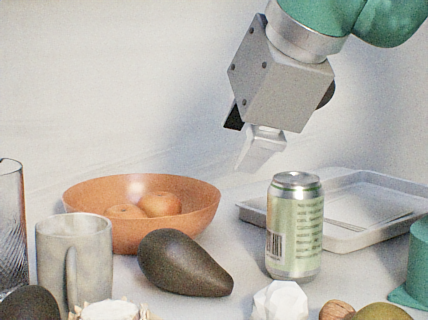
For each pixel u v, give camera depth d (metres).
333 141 1.517
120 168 1.244
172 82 1.269
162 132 1.278
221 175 1.369
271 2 0.718
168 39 1.248
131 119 1.238
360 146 1.565
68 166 1.188
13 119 1.121
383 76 1.564
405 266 1.018
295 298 0.818
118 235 1.008
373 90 1.555
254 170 0.798
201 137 1.326
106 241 0.852
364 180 1.366
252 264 1.019
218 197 1.096
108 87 1.202
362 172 1.363
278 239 0.943
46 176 1.170
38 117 1.143
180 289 0.907
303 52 0.718
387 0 0.657
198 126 1.318
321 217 0.947
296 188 0.927
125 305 0.532
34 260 1.021
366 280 0.973
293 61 0.720
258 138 0.753
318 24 0.692
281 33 0.708
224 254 1.051
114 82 1.206
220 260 1.030
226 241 1.098
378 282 0.968
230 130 1.360
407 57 1.595
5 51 1.093
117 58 1.201
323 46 0.707
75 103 1.174
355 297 0.925
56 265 0.834
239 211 1.181
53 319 0.747
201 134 1.325
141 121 1.249
